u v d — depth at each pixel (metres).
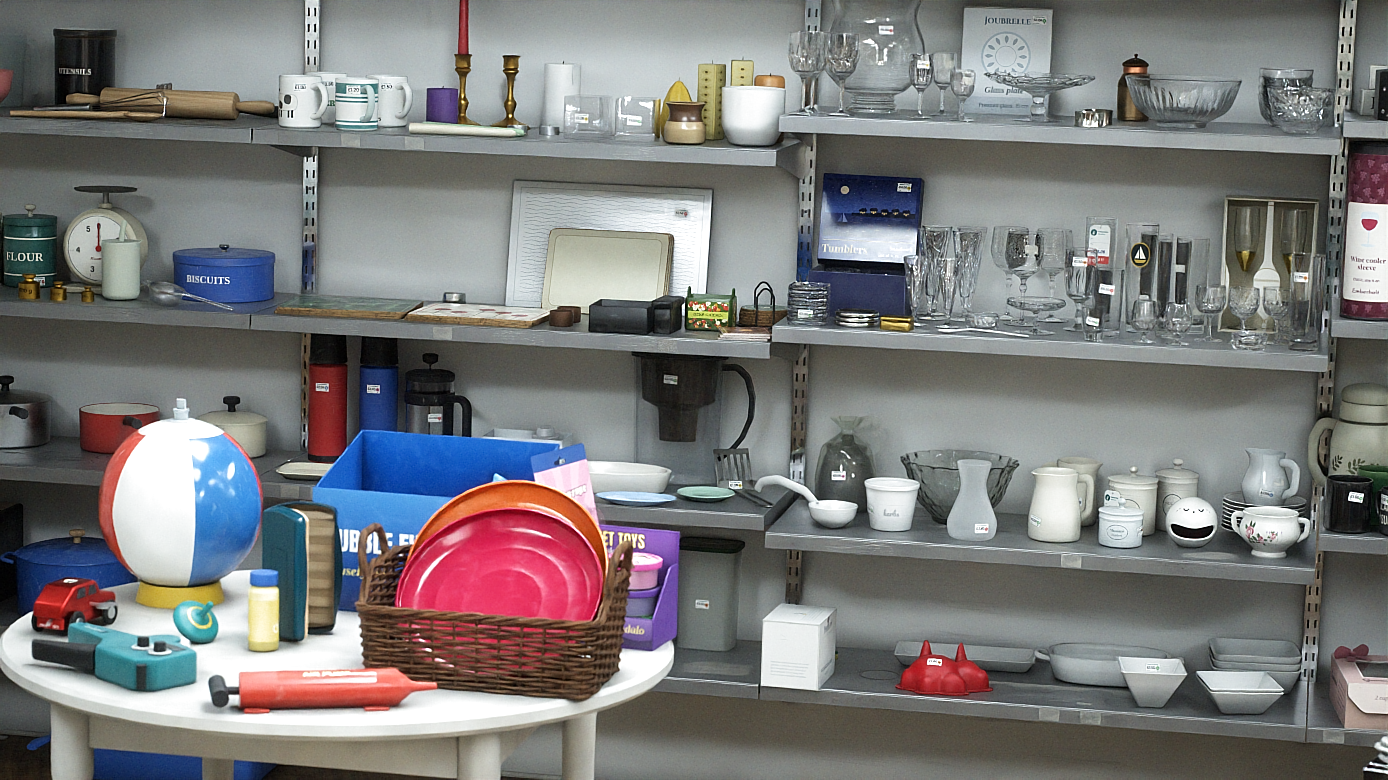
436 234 6.168
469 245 6.157
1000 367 5.980
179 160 6.253
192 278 6.041
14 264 6.177
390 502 4.300
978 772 6.100
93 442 6.172
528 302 6.095
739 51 5.996
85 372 6.357
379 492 4.302
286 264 6.239
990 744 6.087
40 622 4.135
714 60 6.008
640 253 6.034
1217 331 5.791
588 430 6.162
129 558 4.291
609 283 6.030
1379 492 5.584
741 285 6.059
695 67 6.017
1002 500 6.015
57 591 4.139
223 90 6.214
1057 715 5.682
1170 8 5.822
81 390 6.365
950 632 6.072
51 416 6.386
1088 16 5.854
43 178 6.317
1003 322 5.832
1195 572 5.596
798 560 6.099
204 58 6.213
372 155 6.171
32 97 6.297
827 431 6.065
